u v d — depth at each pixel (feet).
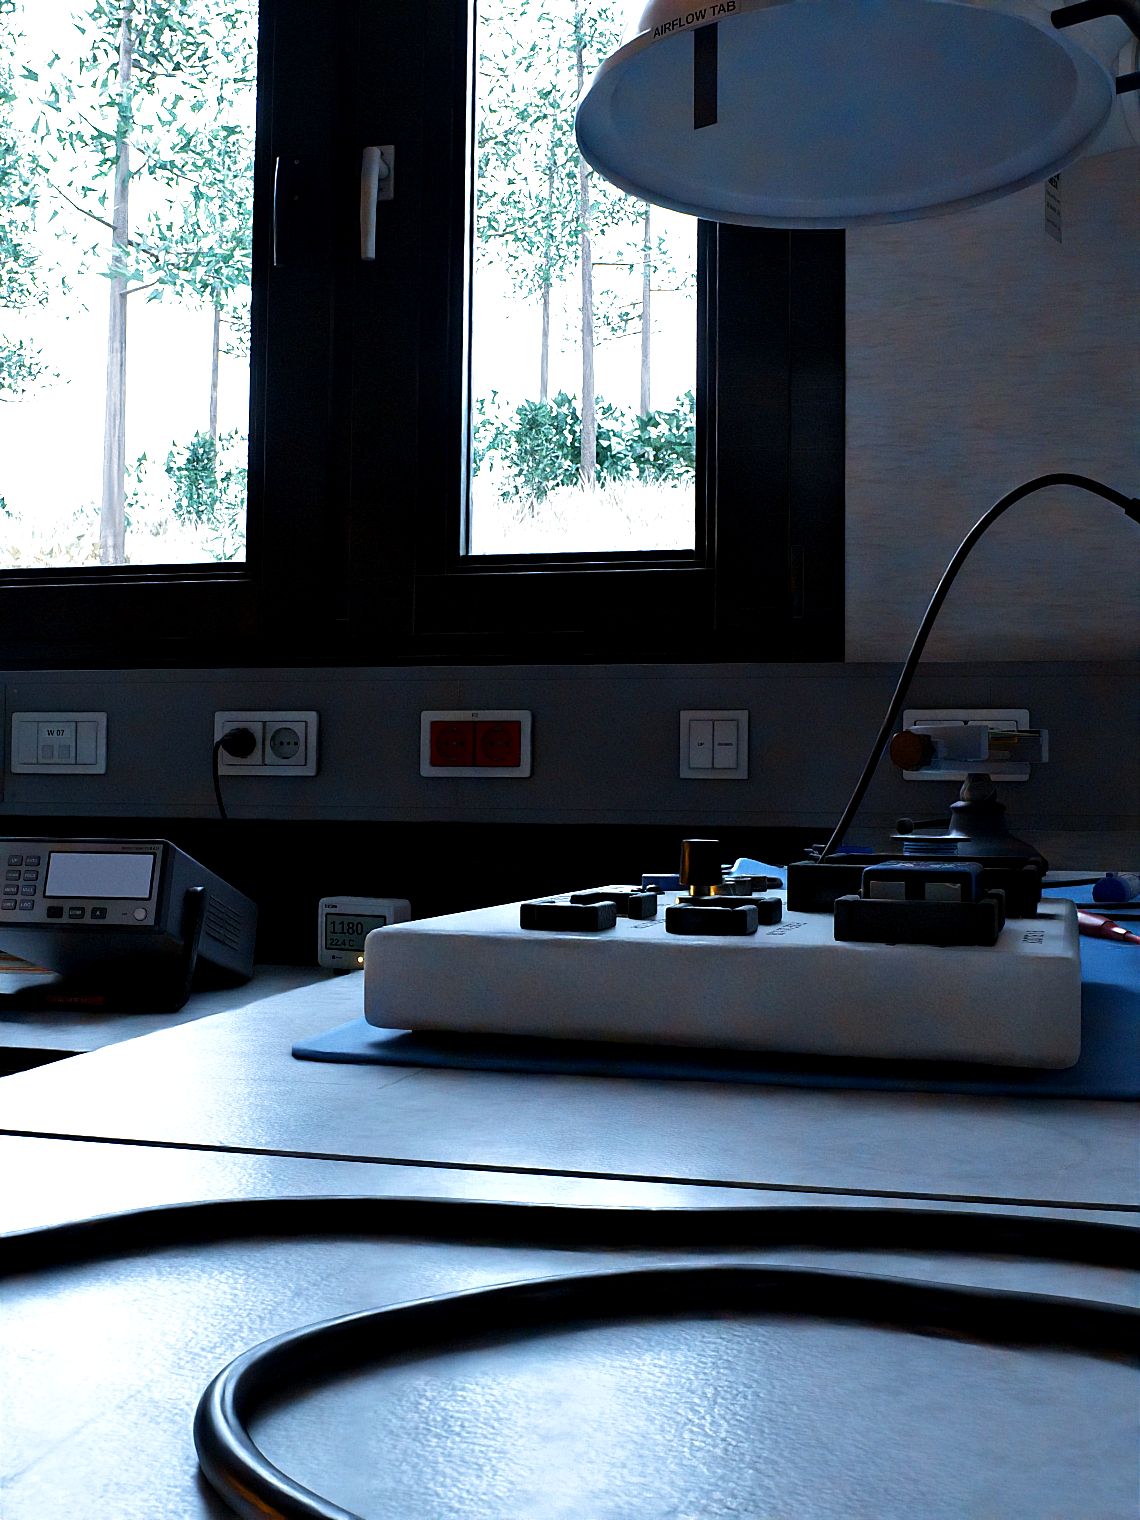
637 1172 0.845
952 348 5.930
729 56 4.158
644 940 1.179
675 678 5.921
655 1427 0.500
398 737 6.165
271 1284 0.643
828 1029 1.125
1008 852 4.123
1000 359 5.888
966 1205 0.780
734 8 3.192
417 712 6.150
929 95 4.167
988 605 5.876
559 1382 0.538
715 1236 0.707
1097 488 1.986
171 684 6.400
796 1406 0.518
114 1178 0.816
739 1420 0.506
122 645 6.725
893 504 5.968
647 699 5.937
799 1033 1.131
